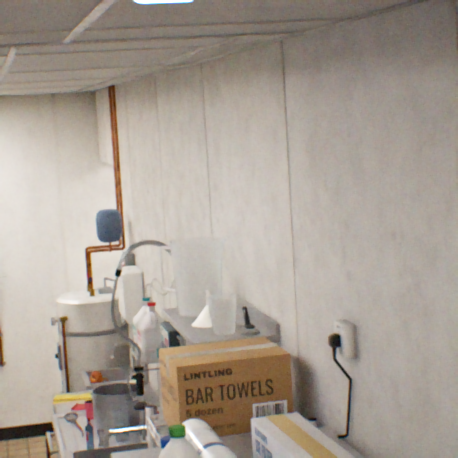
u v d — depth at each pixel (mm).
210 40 3106
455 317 2169
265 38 3164
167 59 4093
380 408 2646
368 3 2210
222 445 2583
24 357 8630
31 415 8682
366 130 2586
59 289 8644
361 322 2733
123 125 7023
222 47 3501
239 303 4033
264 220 3616
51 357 8677
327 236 2952
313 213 3063
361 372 2764
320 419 3158
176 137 5134
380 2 2203
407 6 2278
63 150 8557
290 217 3293
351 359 2835
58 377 8703
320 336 3092
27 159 8502
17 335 8603
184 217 5095
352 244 2753
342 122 2754
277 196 3429
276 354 3167
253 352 3210
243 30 2778
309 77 2997
